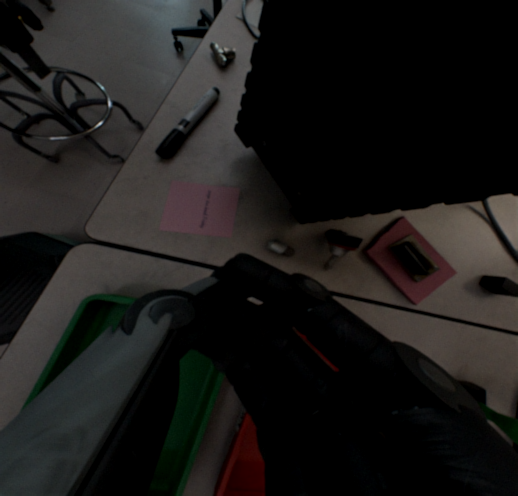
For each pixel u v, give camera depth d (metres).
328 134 0.101
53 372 0.133
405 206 0.091
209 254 0.183
